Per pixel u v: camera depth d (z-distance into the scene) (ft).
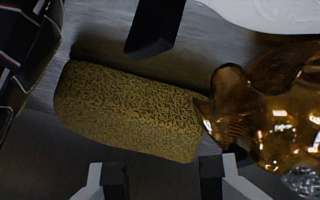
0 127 1.132
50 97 2.056
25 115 2.202
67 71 1.701
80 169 2.113
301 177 1.803
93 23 1.533
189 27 1.439
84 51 1.686
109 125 1.756
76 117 1.754
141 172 2.110
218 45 1.480
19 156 2.132
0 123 1.127
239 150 1.654
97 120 1.744
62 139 2.162
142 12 1.268
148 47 1.194
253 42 1.427
